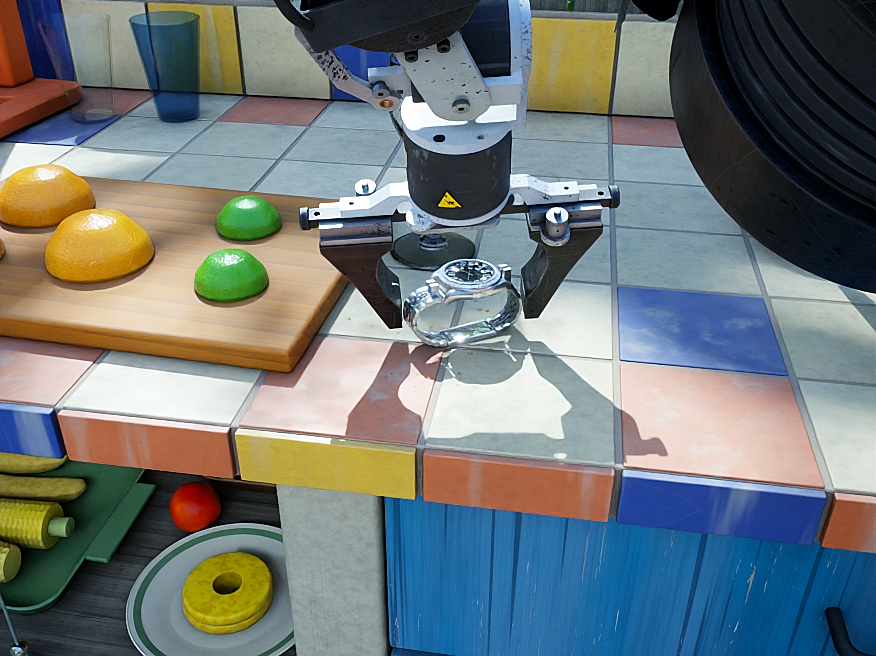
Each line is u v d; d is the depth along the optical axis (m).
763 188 0.175
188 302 0.565
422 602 0.578
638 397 0.509
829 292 0.620
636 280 0.634
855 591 0.513
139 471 1.063
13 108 0.906
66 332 0.546
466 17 0.332
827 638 0.536
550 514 0.473
